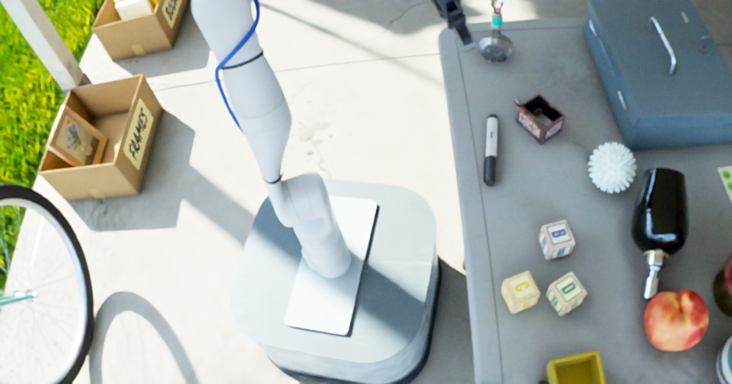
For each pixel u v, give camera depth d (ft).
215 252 5.682
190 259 5.680
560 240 2.456
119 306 5.494
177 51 7.548
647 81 2.661
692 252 2.435
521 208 2.723
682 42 2.782
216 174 6.225
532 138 2.935
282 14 7.596
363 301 4.126
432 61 6.668
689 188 2.621
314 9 7.545
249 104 2.887
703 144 2.726
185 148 6.514
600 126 2.913
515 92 3.121
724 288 2.211
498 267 2.577
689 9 2.925
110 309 5.489
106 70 7.640
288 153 6.226
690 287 2.344
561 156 2.848
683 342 2.041
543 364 2.296
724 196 2.558
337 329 4.003
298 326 4.061
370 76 6.674
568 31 3.338
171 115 6.859
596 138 2.875
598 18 2.957
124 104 6.881
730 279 2.100
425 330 4.478
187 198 6.109
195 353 5.109
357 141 6.172
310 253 3.911
